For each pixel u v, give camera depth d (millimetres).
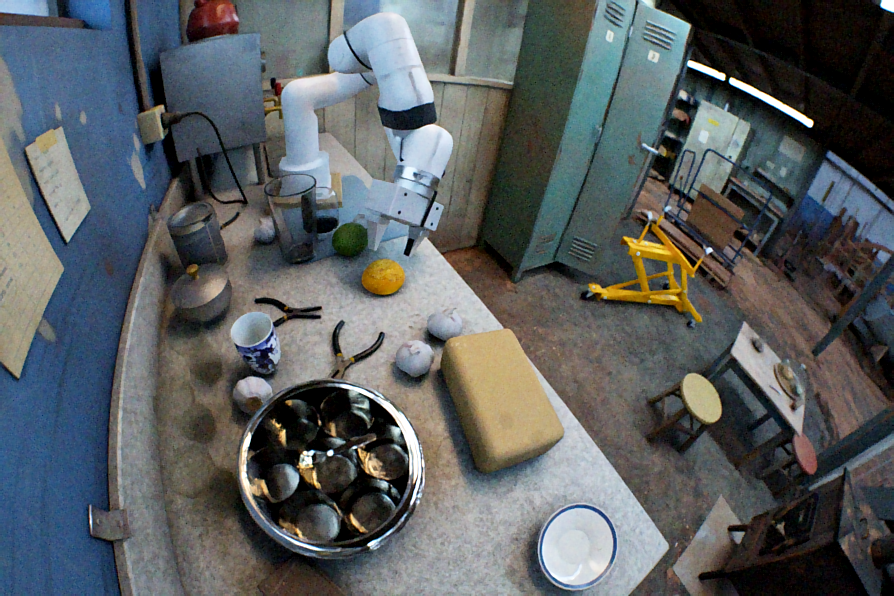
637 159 1362
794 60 883
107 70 250
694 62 2480
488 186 1870
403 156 477
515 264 1885
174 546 220
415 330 492
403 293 546
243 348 340
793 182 2568
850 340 2226
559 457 366
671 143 4383
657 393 1463
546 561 255
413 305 529
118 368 270
